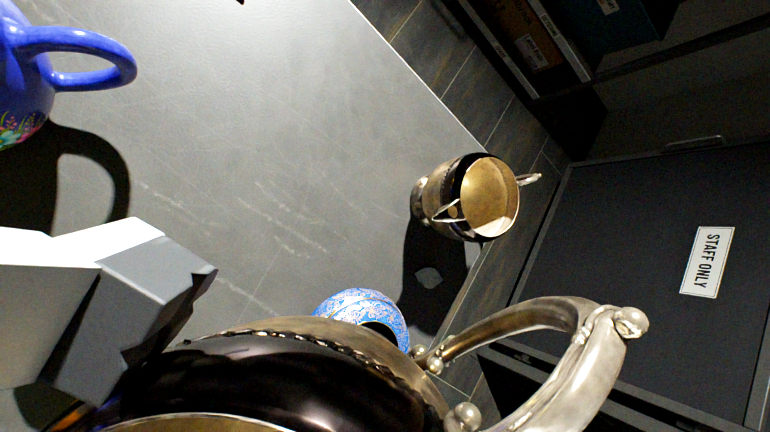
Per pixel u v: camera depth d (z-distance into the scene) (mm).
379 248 379
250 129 315
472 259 443
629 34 1298
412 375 74
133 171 275
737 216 1125
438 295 418
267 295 324
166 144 285
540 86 1709
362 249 370
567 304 60
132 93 273
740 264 1054
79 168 259
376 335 88
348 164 361
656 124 1741
